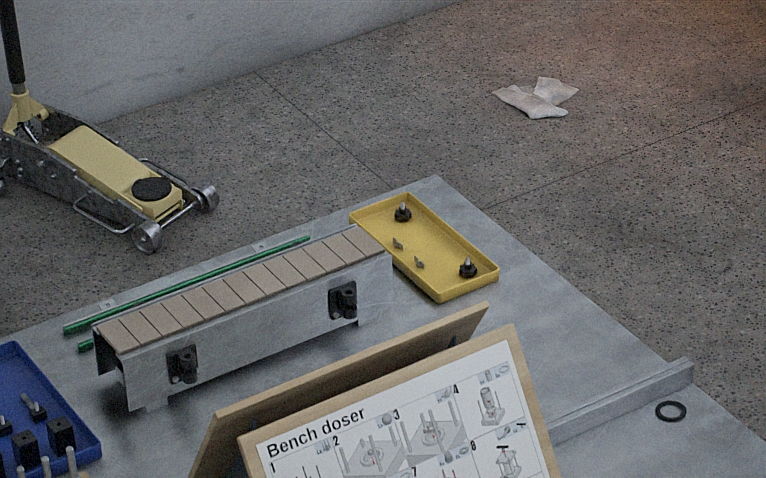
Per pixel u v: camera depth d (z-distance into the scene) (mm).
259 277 3644
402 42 6233
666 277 5268
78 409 3580
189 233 5482
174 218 5464
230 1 5966
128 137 5862
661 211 5498
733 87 5977
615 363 3636
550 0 6408
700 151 5719
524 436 3250
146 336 3521
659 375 3542
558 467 3277
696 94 5953
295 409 3243
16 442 3432
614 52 6151
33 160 5577
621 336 3695
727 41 6182
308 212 5543
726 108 5889
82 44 5771
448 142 5792
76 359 3689
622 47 6172
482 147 5767
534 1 6406
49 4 5657
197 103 5994
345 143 5804
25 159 5596
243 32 6040
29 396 3607
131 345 3503
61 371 3664
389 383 3152
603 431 3494
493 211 5521
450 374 3196
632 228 5441
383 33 6279
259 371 3647
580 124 5846
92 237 5481
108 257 5408
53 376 3653
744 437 3471
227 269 3864
